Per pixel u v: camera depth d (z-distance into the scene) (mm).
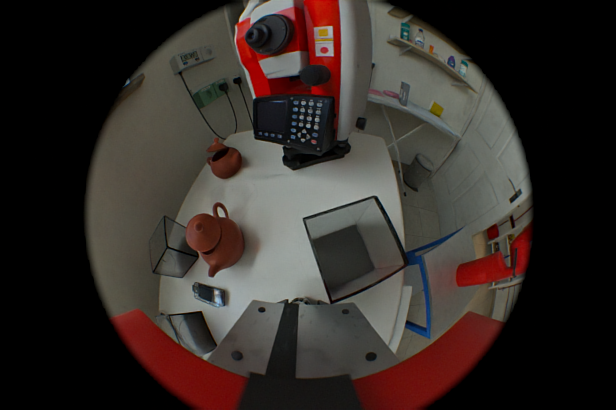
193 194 248
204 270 168
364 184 218
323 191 216
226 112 429
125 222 98
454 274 222
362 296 143
